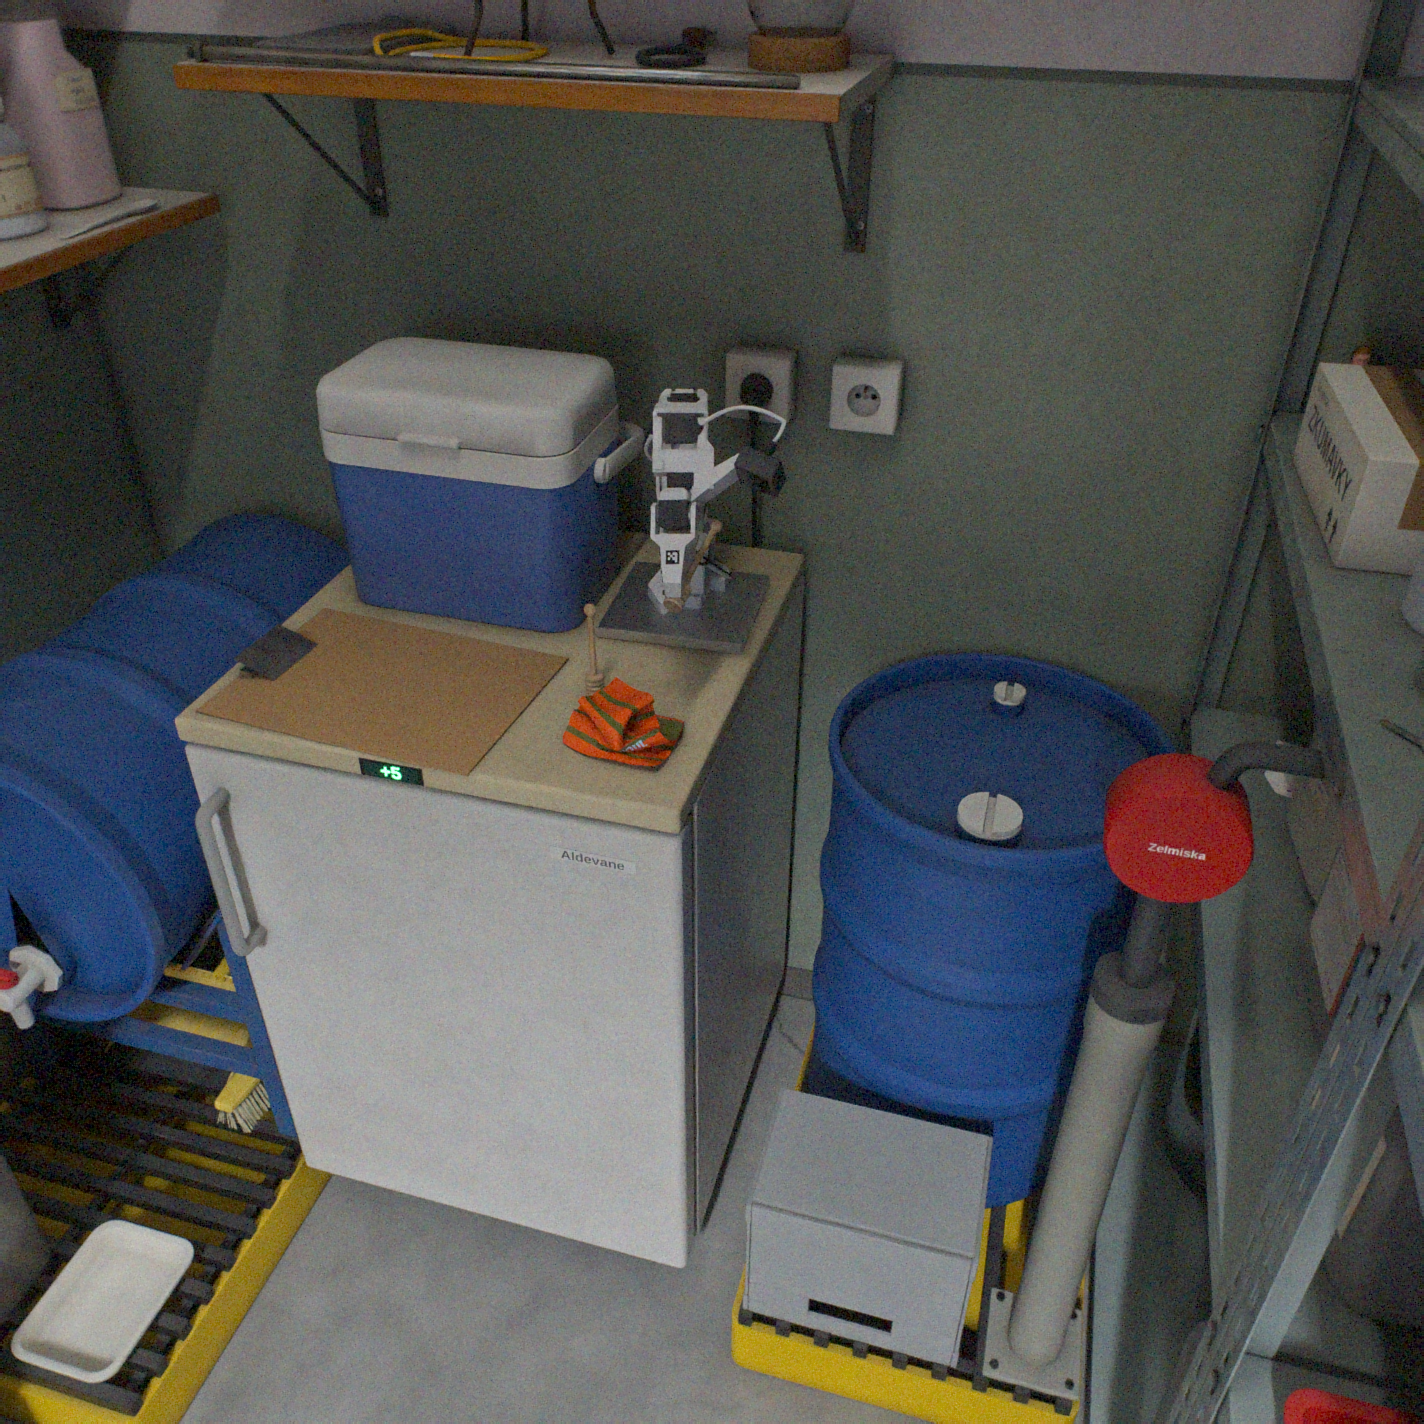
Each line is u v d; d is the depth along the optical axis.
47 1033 1.791
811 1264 1.422
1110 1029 1.130
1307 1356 0.886
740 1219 1.747
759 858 1.619
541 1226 1.615
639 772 1.206
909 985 1.430
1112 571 1.532
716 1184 1.794
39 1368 1.452
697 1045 1.419
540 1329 1.615
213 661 1.534
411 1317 1.628
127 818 1.358
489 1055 1.443
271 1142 1.733
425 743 1.239
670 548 1.174
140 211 1.446
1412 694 0.889
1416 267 1.263
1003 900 1.320
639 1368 1.574
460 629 1.430
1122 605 1.553
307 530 1.771
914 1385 1.482
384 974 1.415
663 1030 1.331
